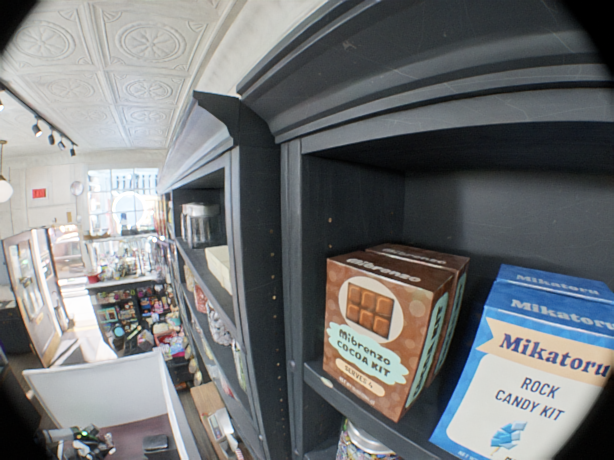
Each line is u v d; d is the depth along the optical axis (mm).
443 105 123
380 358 200
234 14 705
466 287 327
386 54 122
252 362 329
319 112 202
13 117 833
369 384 212
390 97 146
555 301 102
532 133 96
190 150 433
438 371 243
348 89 166
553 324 82
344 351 244
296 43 146
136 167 3084
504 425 92
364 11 98
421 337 164
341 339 247
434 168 336
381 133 168
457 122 118
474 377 123
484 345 121
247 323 318
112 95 1180
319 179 276
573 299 96
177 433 601
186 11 626
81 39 551
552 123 73
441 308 180
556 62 53
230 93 1183
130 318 2998
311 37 136
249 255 309
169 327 2470
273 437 376
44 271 2446
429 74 114
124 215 2934
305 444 333
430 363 199
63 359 1925
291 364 308
